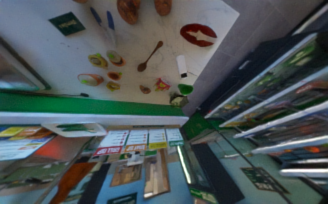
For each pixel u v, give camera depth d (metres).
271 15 0.785
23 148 0.262
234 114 1.528
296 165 0.856
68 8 0.197
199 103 1.833
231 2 0.675
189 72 0.387
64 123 0.289
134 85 0.402
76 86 0.358
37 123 0.273
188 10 0.231
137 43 0.272
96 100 0.418
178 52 0.314
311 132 0.808
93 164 0.446
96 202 2.018
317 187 0.739
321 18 0.760
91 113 0.321
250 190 1.240
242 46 0.976
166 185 2.733
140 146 0.317
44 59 0.266
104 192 2.193
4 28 0.205
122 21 0.227
